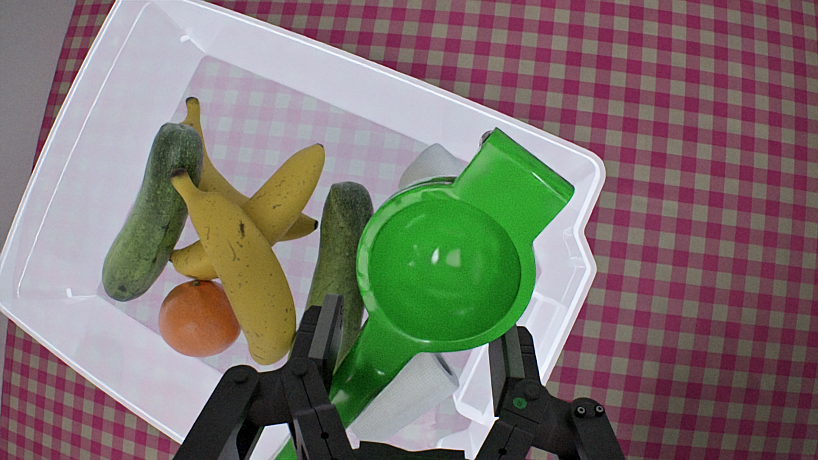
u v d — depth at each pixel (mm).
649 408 362
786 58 375
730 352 359
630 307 373
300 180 352
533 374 182
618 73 392
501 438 146
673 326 367
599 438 154
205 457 136
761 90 376
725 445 351
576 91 395
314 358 175
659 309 370
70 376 426
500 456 141
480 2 413
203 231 314
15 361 436
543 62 401
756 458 346
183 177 325
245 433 166
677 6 392
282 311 337
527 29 406
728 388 356
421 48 415
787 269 359
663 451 357
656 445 358
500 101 402
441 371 340
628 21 396
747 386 354
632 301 373
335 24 427
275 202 344
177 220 366
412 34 417
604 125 390
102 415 418
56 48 459
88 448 416
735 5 385
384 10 423
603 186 385
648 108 386
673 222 375
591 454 148
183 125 344
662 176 380
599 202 384
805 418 344
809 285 355
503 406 180
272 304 330
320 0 432
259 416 165
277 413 167
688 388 360
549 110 396
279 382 169
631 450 361
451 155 368
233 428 146
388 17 422
